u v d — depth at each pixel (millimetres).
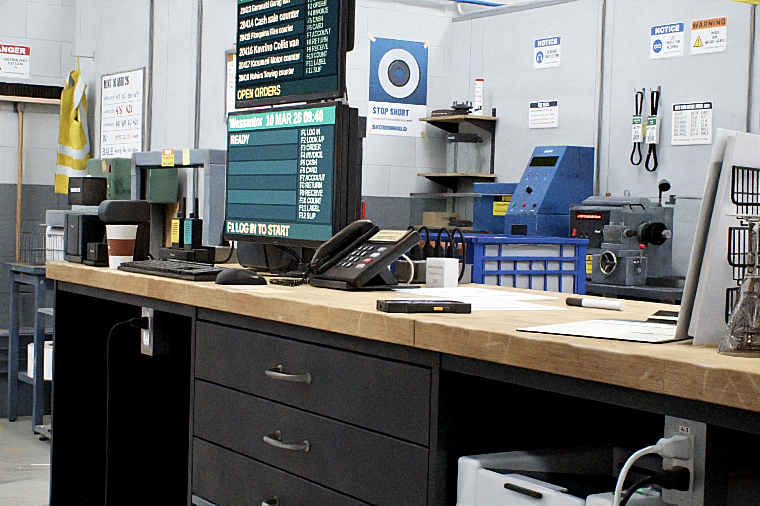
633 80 7293
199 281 2907
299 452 2442
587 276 6887
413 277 3167
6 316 7241
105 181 5944
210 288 2725
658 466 2084
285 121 3185
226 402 2703
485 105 8435
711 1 6810
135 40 6631
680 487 1649
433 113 8490
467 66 8602
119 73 6775
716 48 6775
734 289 1774
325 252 2839
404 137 8592
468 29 8596
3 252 7216
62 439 3631
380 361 2209
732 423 1561
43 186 7320
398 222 8596
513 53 8196
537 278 3332
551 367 1805
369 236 2873
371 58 8428
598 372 1724
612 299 2708
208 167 5073
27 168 7267
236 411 2664
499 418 2134
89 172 6136
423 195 7735
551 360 1805
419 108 8641
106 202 3442
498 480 1976
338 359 2325
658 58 7127
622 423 2279
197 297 2778
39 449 5915
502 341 1897
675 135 7014
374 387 2224
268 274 3278
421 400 2105
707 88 6830
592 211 6846
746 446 2345
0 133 7179
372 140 8461
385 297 2568
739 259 1786
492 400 2125
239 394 2653
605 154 7481
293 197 3148
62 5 7332
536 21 8008
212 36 5869
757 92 6548
